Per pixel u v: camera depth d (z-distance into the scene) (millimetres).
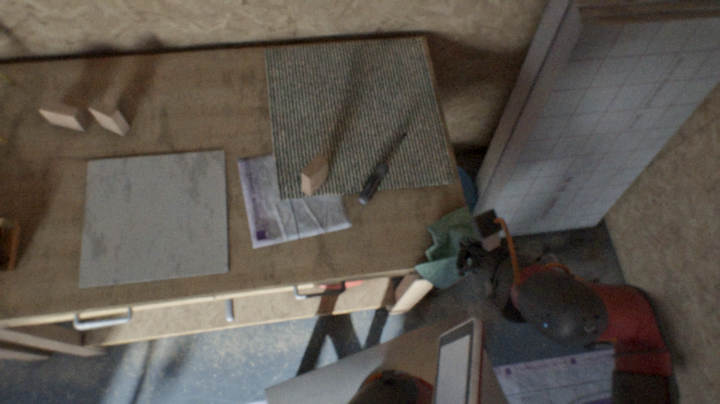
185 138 1161
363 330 1811
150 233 1067
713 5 1192
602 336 711
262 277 1053
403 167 1169
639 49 1223
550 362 1817
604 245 2006
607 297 711
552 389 1783
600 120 1439
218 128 1177
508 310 799
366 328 1814
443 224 1103
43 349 1651
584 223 1992
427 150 1191
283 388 969
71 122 1115
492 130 1954
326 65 1261
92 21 1147
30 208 1071
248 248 1074
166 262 1047
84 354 1665
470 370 473
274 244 1082
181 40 1245
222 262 1055
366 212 1125
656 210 1740
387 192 1147
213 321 1591
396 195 1146
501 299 809
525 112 1473
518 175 1616
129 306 1023
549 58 1309
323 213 1116
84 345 1536
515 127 1549
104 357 1712
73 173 1108
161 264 1044
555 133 1457
